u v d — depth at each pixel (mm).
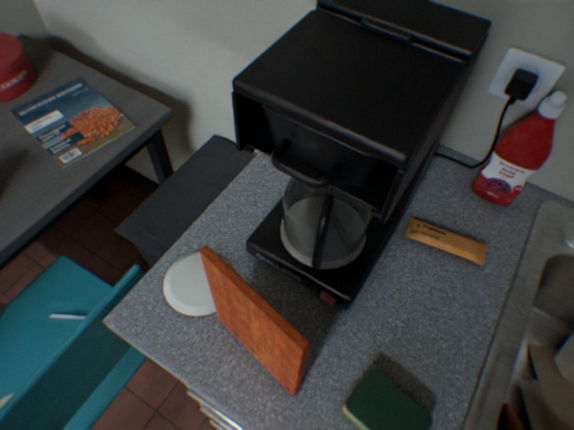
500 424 703
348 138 374
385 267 672
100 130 1051
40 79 1159
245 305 444
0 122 1059
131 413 1360
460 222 728
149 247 1016
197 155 1191
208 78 1095
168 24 1032
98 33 1226
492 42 651
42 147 1017
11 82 1080
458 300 644
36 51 1229
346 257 635
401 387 568
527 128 627
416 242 701
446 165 803
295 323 614
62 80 1160
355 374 576
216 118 1203
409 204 712
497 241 709
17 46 1097
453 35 442
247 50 948
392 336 608
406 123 379
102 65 1342
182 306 610
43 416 702
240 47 953
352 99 395
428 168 797
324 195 509
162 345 589
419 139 369
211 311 613
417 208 742
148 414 1360
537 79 629
